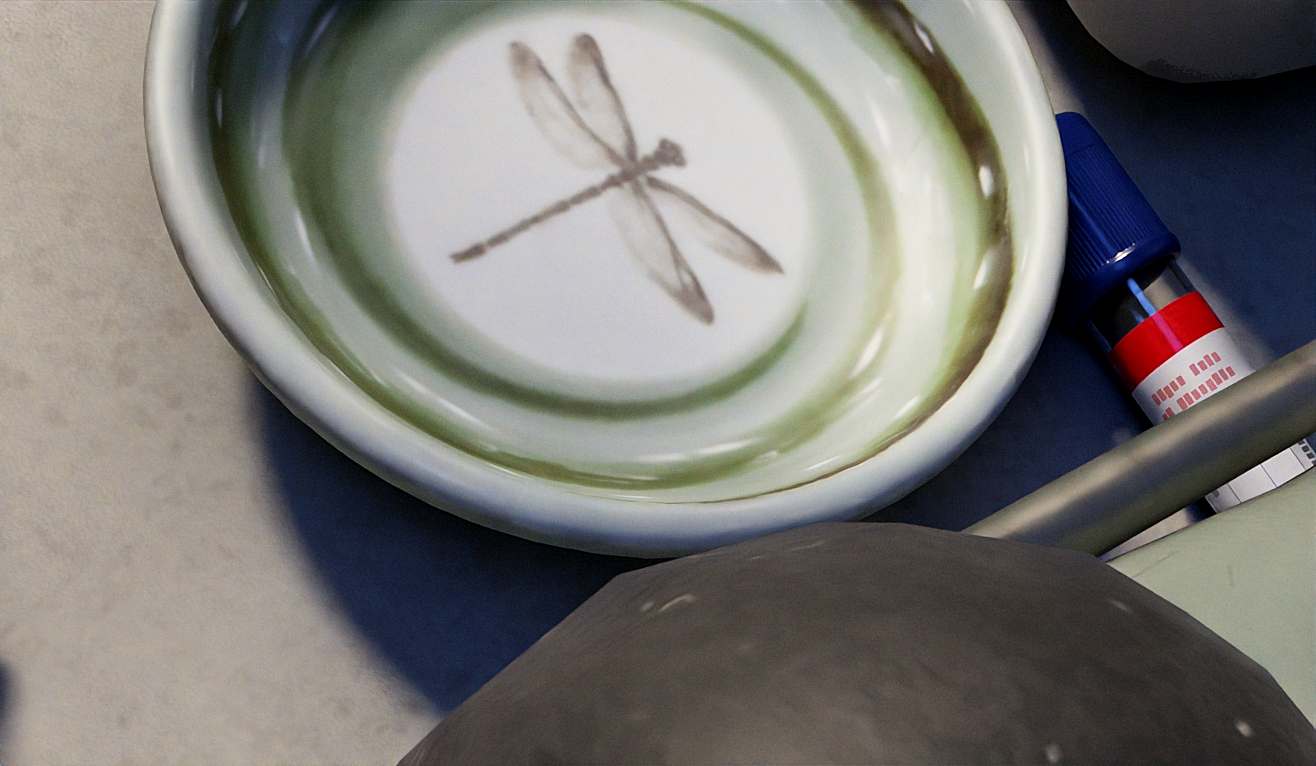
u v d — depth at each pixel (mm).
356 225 242
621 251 253
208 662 230
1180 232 293
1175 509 54
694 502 230
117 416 235
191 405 239
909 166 267
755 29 269
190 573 232
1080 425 277
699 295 255
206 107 229
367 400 223
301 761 230
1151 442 54
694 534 228
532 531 223
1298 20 272
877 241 264
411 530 242
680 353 251
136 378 237
